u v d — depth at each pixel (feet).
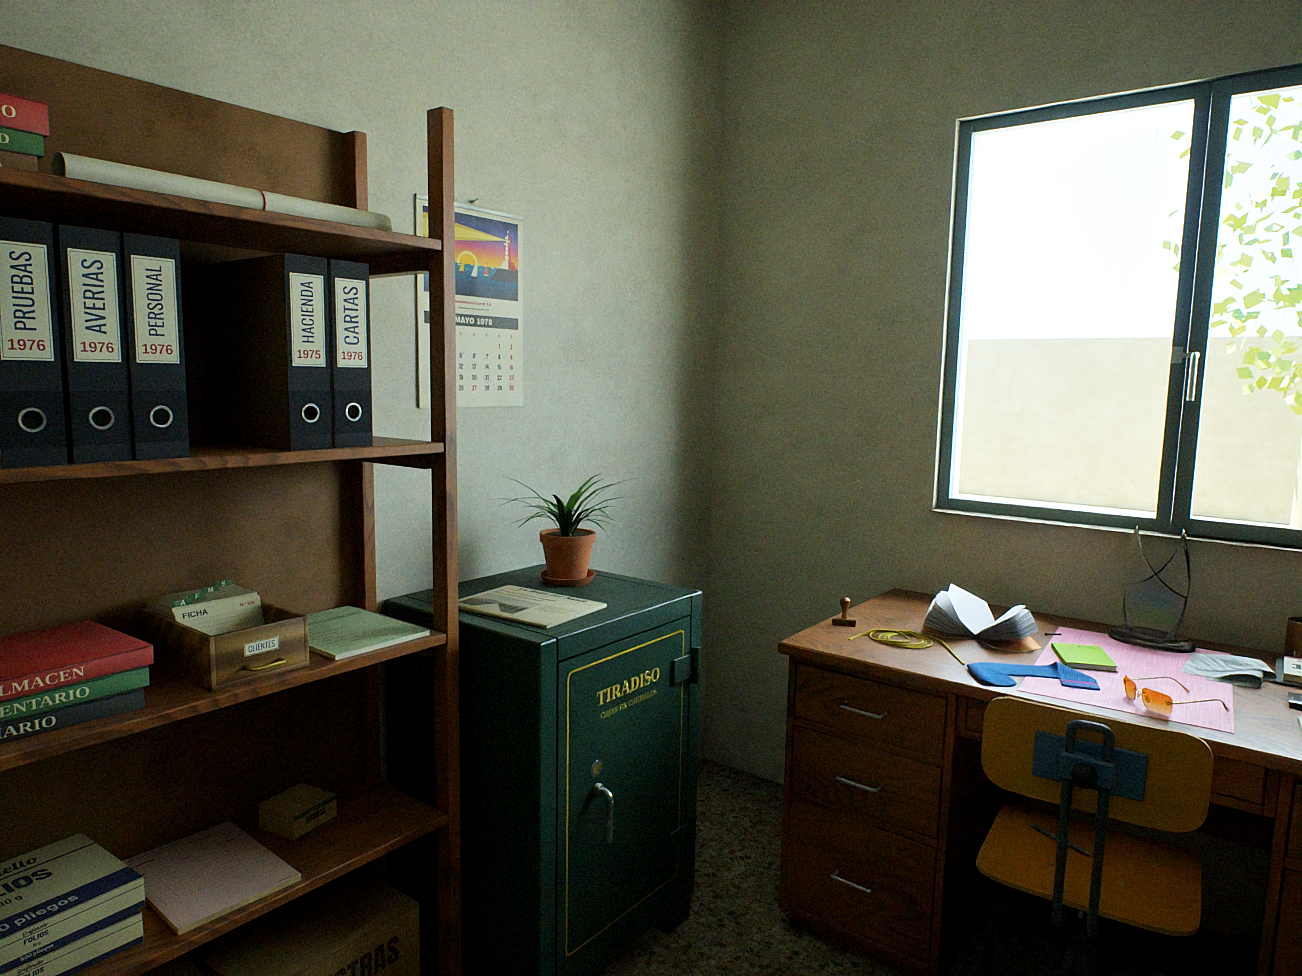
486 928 6.036
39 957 4.050
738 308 9.471
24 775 4.686
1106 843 5.721
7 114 3.734
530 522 7.650
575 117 7.621
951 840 6.246
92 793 4.966
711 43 9.108
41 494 4.628
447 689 5.668
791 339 9.108
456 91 6.588
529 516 7.070
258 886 4.868
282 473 5.706
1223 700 5.649
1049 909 7.443
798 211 8.926
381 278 6.224
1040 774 4.908
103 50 4.710
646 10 8.237
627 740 6.269
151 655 4.352
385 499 6.427
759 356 9.363
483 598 6.399
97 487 4.840
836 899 6.741
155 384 4.116
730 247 9.464
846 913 6.697
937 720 6.109
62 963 4.129
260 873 4.994
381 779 6.634
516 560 7.557
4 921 4.051
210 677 4.517
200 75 5.119
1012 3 7.499
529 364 7.461
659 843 6.723
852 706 6.508
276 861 5.120
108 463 3.950
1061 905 4.920
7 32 4.366
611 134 8.011
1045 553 7.741
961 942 6.853
